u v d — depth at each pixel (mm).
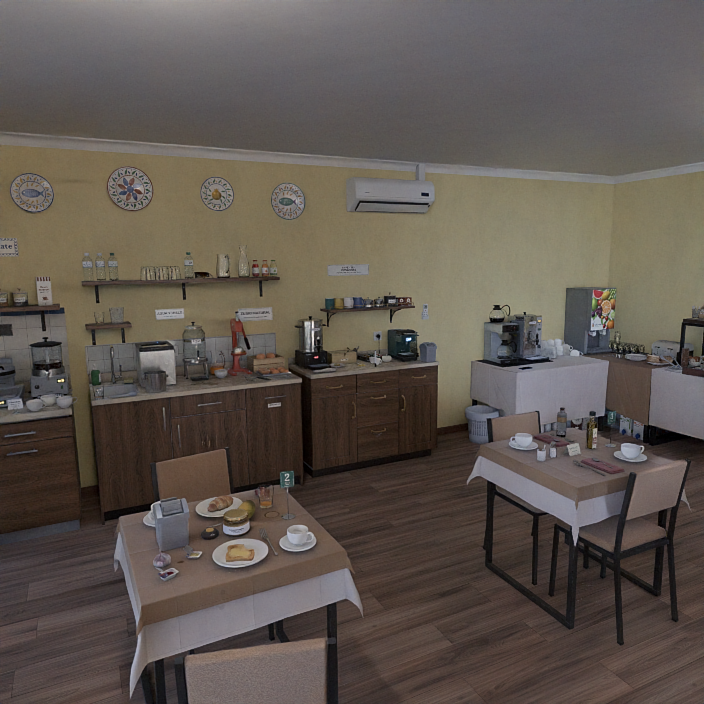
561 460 3024
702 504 4222
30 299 4156
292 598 2044
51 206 4133
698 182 5676
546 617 2924
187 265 4420
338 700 2393
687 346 5741
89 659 2661
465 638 2770
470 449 5481
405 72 2745
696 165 5639
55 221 4157
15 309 3916
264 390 4374
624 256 6498
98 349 4393
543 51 2491
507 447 3239
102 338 4402
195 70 2680
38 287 4022
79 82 2843
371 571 3370
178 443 4134
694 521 3956
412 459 5229
